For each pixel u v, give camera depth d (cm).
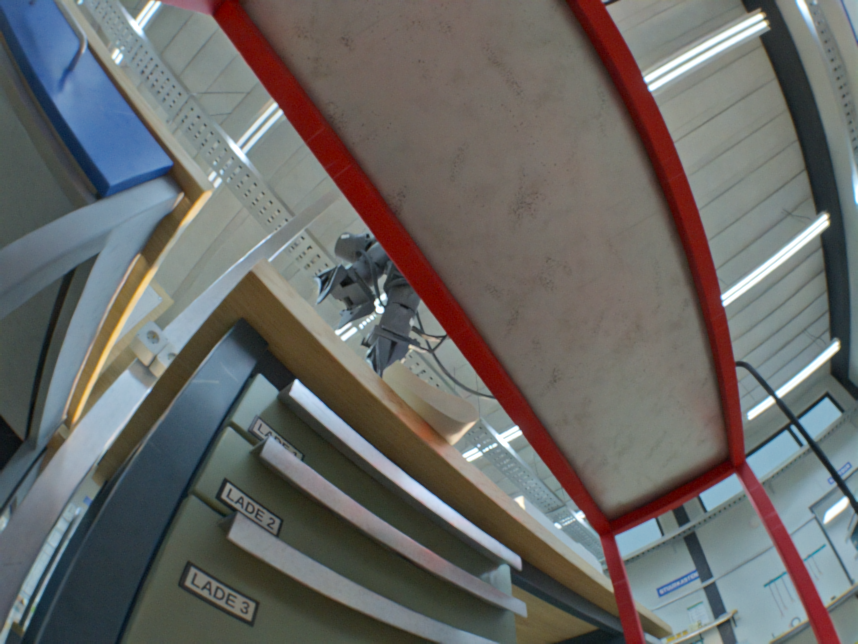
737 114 258.2
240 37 27.0
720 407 51.6
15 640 25.0
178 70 240.0
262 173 291.1
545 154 35.5
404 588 36.5
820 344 375.8
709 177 288.8
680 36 233.4
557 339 45.4
